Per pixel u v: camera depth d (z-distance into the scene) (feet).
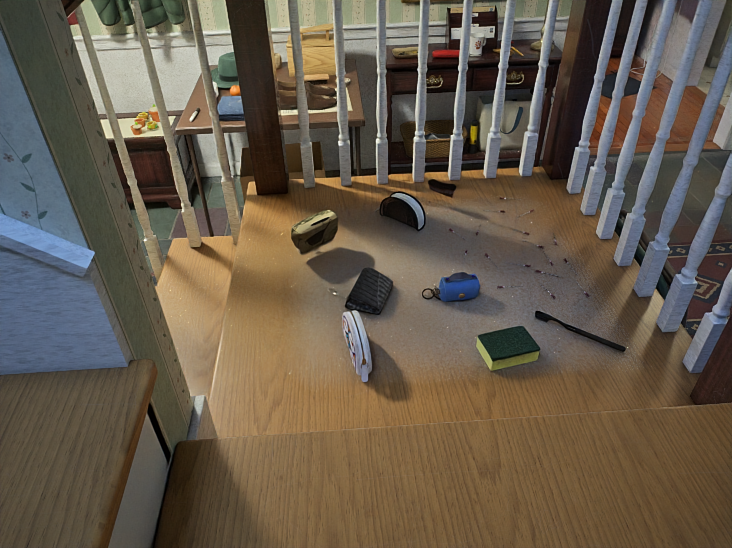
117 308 2.008
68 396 1.973
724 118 12.531
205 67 4.778
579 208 5.143
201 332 4.899
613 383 3.567
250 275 4.490
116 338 1.988
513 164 12.332
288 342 3.907
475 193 5.385
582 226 4.920
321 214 4.541
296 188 5.529
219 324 4.972
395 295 4.263
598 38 4.736
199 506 2.316
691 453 2.458
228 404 3.503
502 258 4.591
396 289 4.317
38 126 1.554
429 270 4.490
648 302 4.145
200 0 10.102
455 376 3.639
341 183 5.529
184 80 10.949
